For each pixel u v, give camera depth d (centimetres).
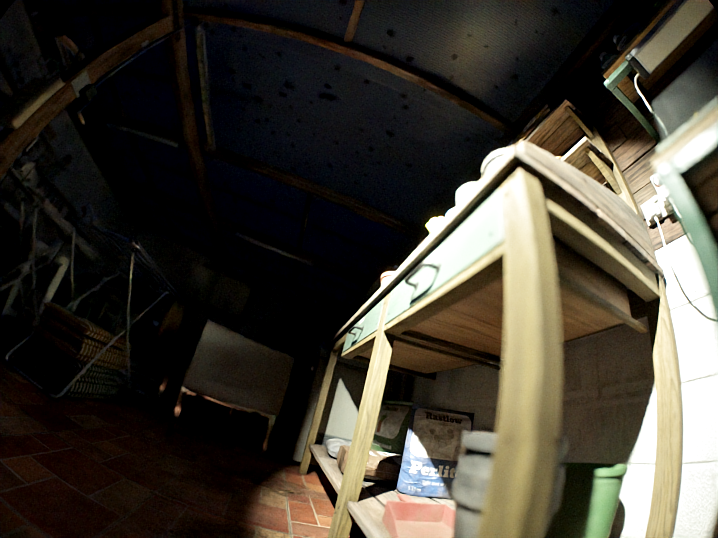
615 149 74.5
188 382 134.8
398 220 271.4
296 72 163.0
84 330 98.7
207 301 451.1
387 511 52.9
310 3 117.3
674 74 44.3
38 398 65.4
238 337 162.5
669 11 22.2
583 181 46.7
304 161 239.6
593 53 85.0
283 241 377.4
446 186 219.4
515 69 121.6
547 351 27.1
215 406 223.9
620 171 68.6
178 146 237.9
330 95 174.8
